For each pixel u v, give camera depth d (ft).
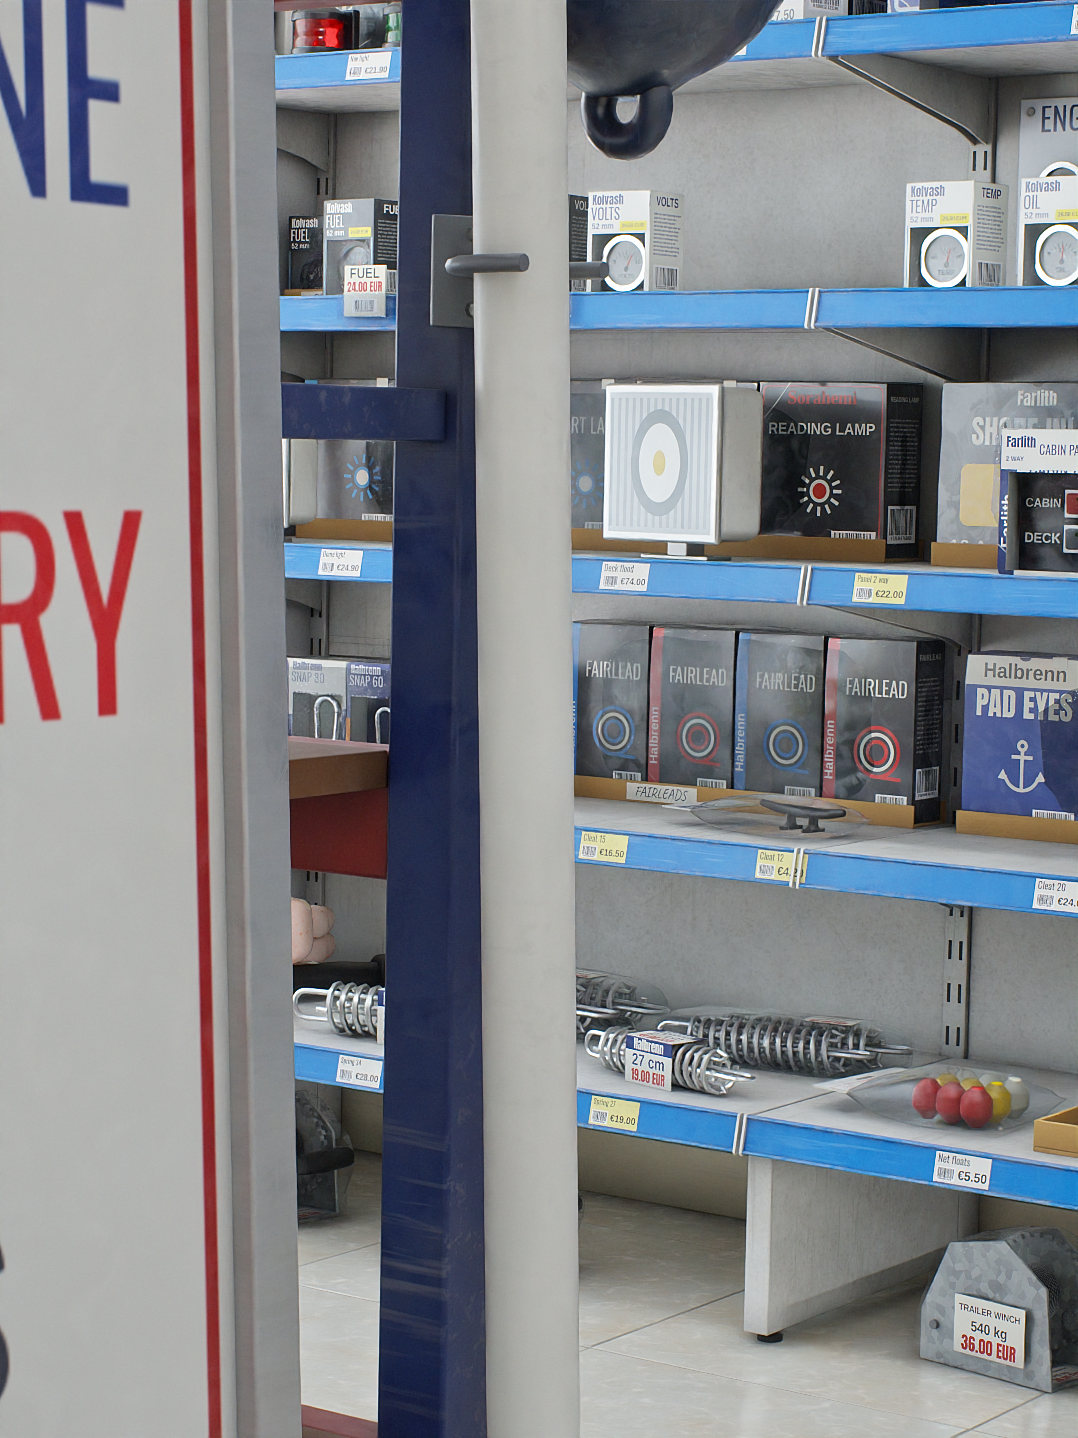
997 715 11.890
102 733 3.602
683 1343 11.326
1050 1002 12.133
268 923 3.787
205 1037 3.751
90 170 3.569
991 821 11.915
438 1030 4.938
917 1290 12.110
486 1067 4.732
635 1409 10.537
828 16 11.450
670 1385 10.815
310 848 5.091
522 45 4.603
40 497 3.516
